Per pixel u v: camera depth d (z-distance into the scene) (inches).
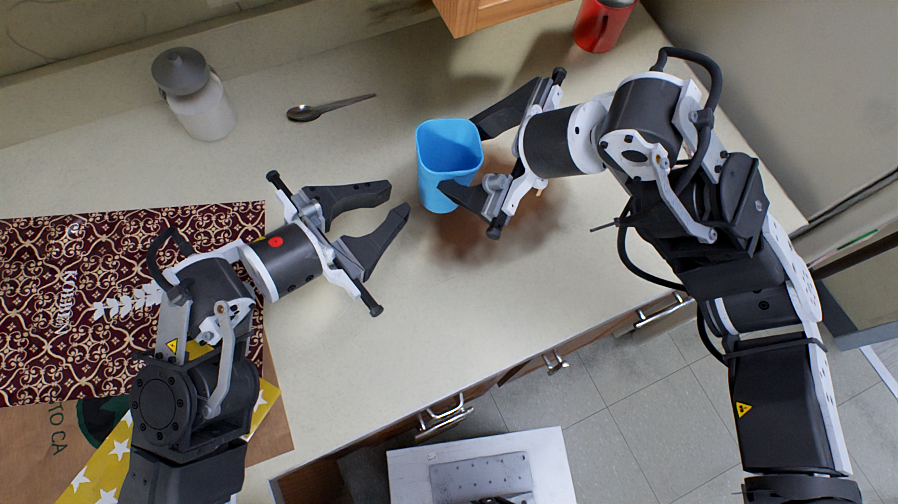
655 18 37.45
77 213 27.95
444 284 27.80
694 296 17.42
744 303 17.78
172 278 15.88
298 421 24.77
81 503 22.83
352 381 25.62
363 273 18.42
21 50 25.61
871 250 30.34
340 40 32.84
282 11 29.15
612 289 28.32
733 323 18.22
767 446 15.46
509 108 19.14
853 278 60.70
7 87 26.10
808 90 28.94
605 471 58.53
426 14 34.08
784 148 31.74
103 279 26.66
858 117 27.01
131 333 25.70
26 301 26.00
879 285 58.07
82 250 27.16
